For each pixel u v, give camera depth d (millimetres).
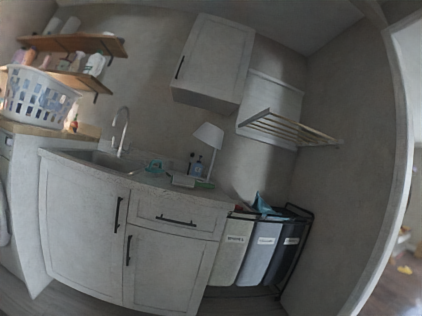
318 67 1262
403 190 430
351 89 864
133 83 1150
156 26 1179
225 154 1278
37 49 869
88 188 562
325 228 853
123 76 1133
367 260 486
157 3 1138
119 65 1125
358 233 608
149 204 613
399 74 476
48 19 889
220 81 959
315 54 1318
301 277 859
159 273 609
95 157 945
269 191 1345
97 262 552
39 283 384
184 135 1223
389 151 549
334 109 1024
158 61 1187
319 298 632
